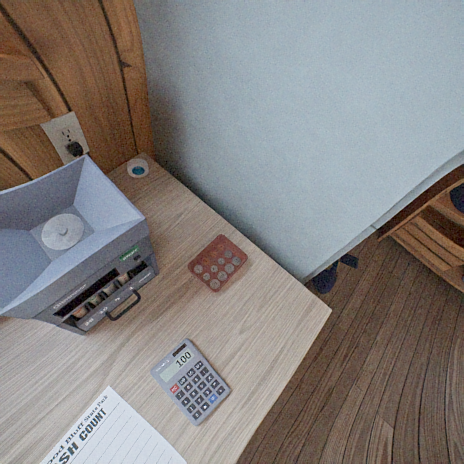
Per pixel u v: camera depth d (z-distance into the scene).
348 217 0.487
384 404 1.263
